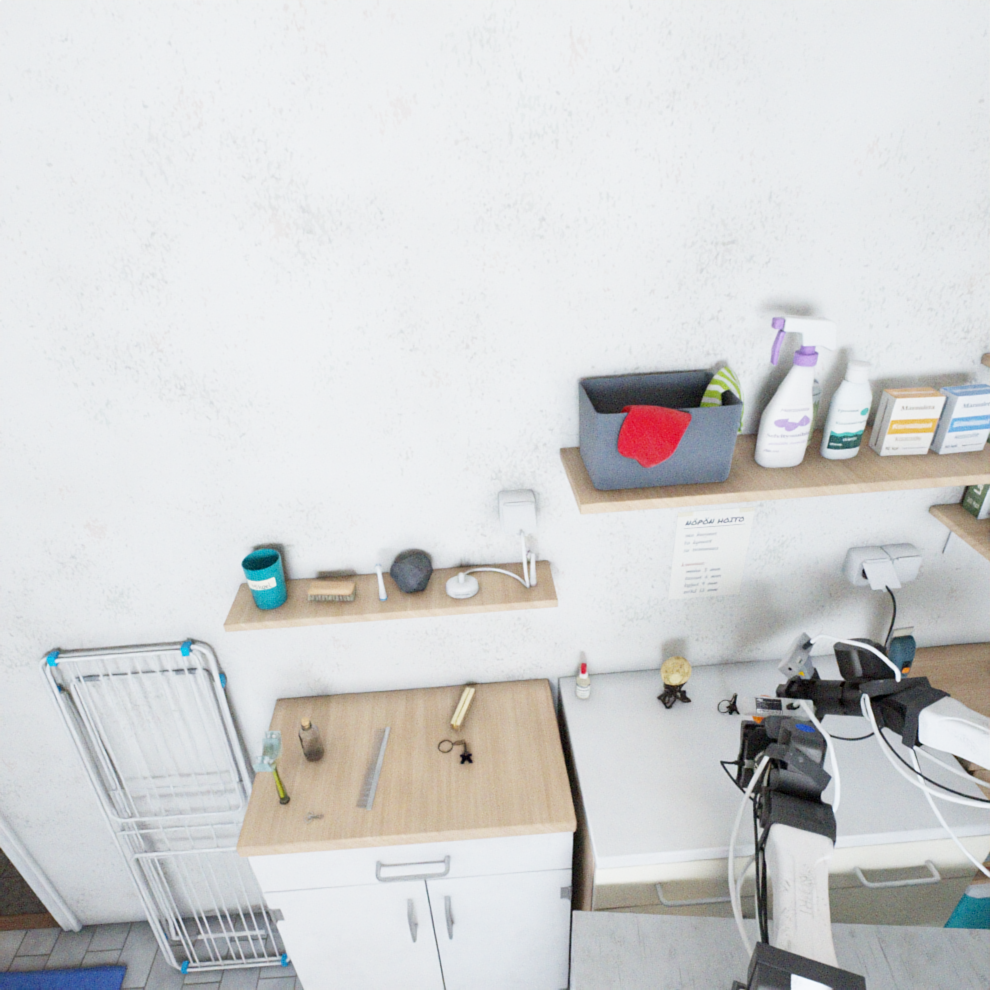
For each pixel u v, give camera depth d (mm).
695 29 847
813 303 1041
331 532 1221
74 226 932
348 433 1120
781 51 864
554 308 1027
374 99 871
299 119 878
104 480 1143
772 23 848
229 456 1131
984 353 1099
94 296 983
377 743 1314
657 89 880
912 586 1358
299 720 1377
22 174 895
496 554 1264
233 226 943
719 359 1083
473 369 1072
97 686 1393
